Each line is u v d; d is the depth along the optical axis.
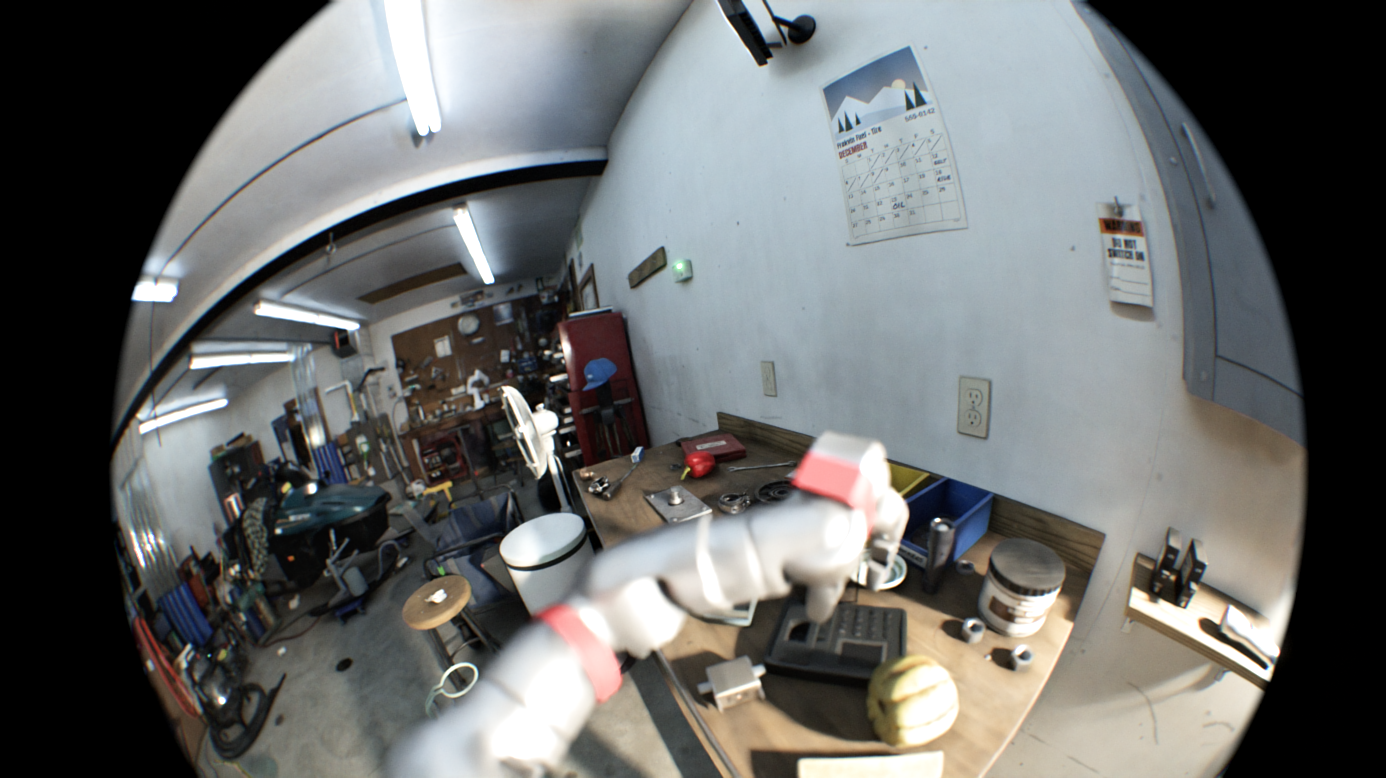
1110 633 0.323
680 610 0.246
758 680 0.356
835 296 0.759
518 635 0.189
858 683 0.342
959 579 0.462
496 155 1.418
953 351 0.549
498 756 0.119
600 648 0.196
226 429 2.238
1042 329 0.382
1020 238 0.352
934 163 0.412
